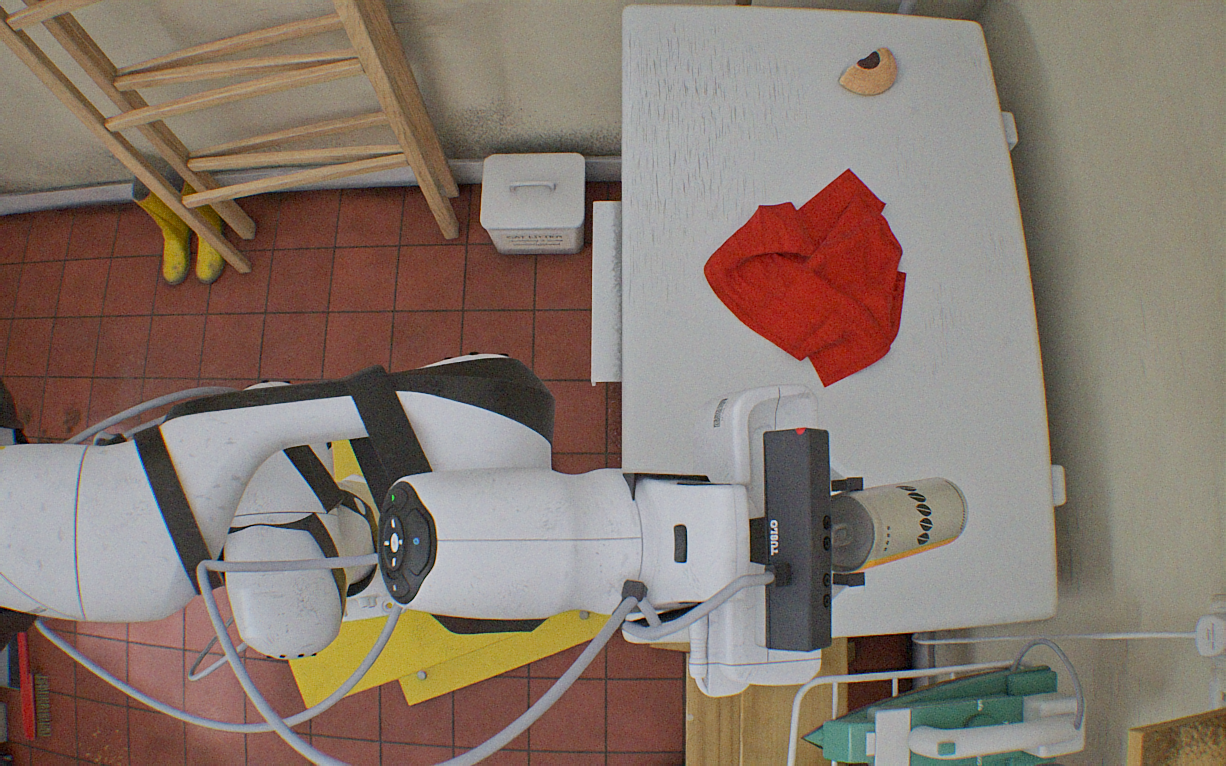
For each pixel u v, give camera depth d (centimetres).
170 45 141.6
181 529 46.3
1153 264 88.2
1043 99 114.7
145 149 178.2
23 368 189.8
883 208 104.1
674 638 92.4
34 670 169.8
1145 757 46.1
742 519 47.5
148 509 45.7
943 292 102.0
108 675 50.8
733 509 47.4
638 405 99.0
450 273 194.1
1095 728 94.8
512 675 171.2
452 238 196.3
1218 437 75.1
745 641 54.3
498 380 56.8
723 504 47.4
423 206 198.5
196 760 165.4
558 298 192.1
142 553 45.0
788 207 103.6
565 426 184.8
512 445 56.5
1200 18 73.3
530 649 171.4
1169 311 85.0
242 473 50.5
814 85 109.6
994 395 98.6
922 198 105.3
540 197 179.6
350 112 169.8
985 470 96.3
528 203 179.2
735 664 53.8
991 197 105.3
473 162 190.2
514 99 167.5
